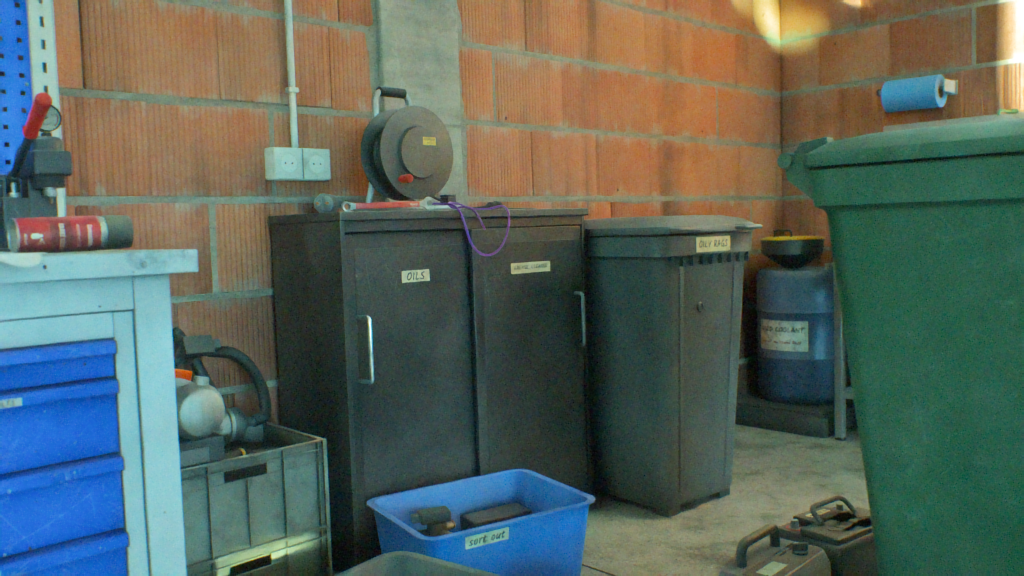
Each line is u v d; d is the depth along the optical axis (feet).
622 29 11.053
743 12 12.998
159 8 7.029
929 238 4.365
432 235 7.596
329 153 8.149
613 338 8.966
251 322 7.647
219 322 7.444
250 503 6.297
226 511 6.171
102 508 4.567
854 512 6.951
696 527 8.480
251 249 7.631
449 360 7.756
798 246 12.259
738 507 9.026
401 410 7.404
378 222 7.107
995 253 4.152
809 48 13.402
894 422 4.611
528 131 9.938
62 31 6.532
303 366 7.414
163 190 7.083
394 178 7.746
